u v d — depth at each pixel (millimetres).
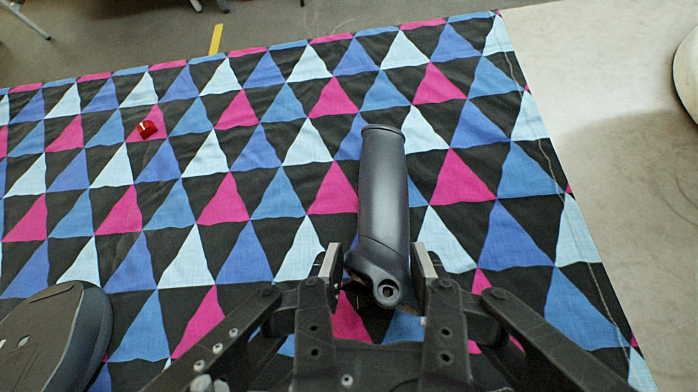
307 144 238
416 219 198
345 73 265
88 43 1644
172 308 198
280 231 209
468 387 58
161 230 225
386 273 134
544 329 80
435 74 248
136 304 203
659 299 159
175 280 206
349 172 221
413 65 256
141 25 1639
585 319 160
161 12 1664
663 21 236
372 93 250
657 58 223
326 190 218
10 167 280
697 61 195
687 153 190
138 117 282
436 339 73
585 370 67
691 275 162
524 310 88
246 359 89
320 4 1471
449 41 261
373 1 1417
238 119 260
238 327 88
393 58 263
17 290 222
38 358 156
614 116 208
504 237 184
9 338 168
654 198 181
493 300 94
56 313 177
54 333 166
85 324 177
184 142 259
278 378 170
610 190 187
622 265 169
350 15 1400
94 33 1678
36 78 1578
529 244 180
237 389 86
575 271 170
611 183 189
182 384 70
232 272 202
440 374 63
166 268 211
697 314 154
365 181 183
